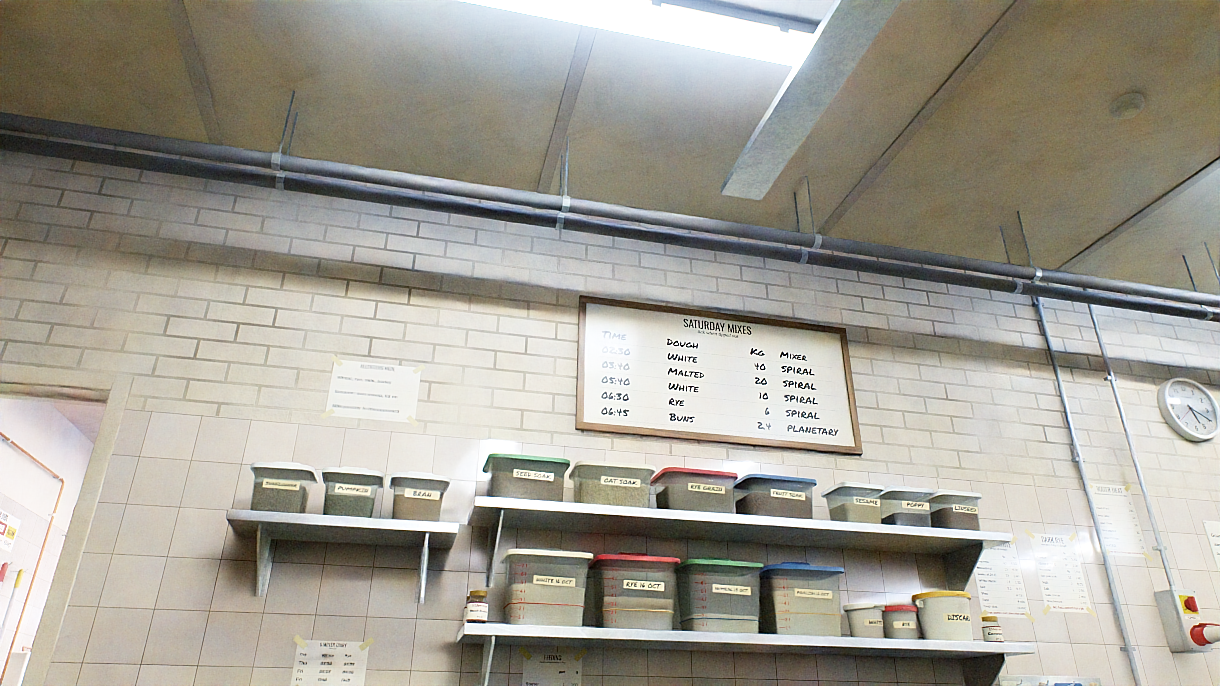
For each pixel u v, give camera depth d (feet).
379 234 10.139
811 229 11.335
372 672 8.004
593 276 10.627
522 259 10.480
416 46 8.354
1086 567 10.500
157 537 8.068
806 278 11.464
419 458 9.038
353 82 8.828
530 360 9.884
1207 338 12.881
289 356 9.187
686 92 8.923
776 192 10.564
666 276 10.905
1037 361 11.823
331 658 7.967
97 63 8.607
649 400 9.990
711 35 7.795
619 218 9.264
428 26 8.115
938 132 9.482
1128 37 8.166
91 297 8.942
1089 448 11.357
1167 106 9.057
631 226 9.614
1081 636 10.049
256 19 8.053
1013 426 11.206
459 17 8.009
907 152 9.813
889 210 10.907
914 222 11.158
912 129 9.380
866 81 8.749
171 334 8.976
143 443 8.416
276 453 8.692
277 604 8.064
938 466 10.629
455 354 9.683
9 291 8.759
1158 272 12.309
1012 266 10.318
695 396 10.169
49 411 14.973
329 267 9.782
